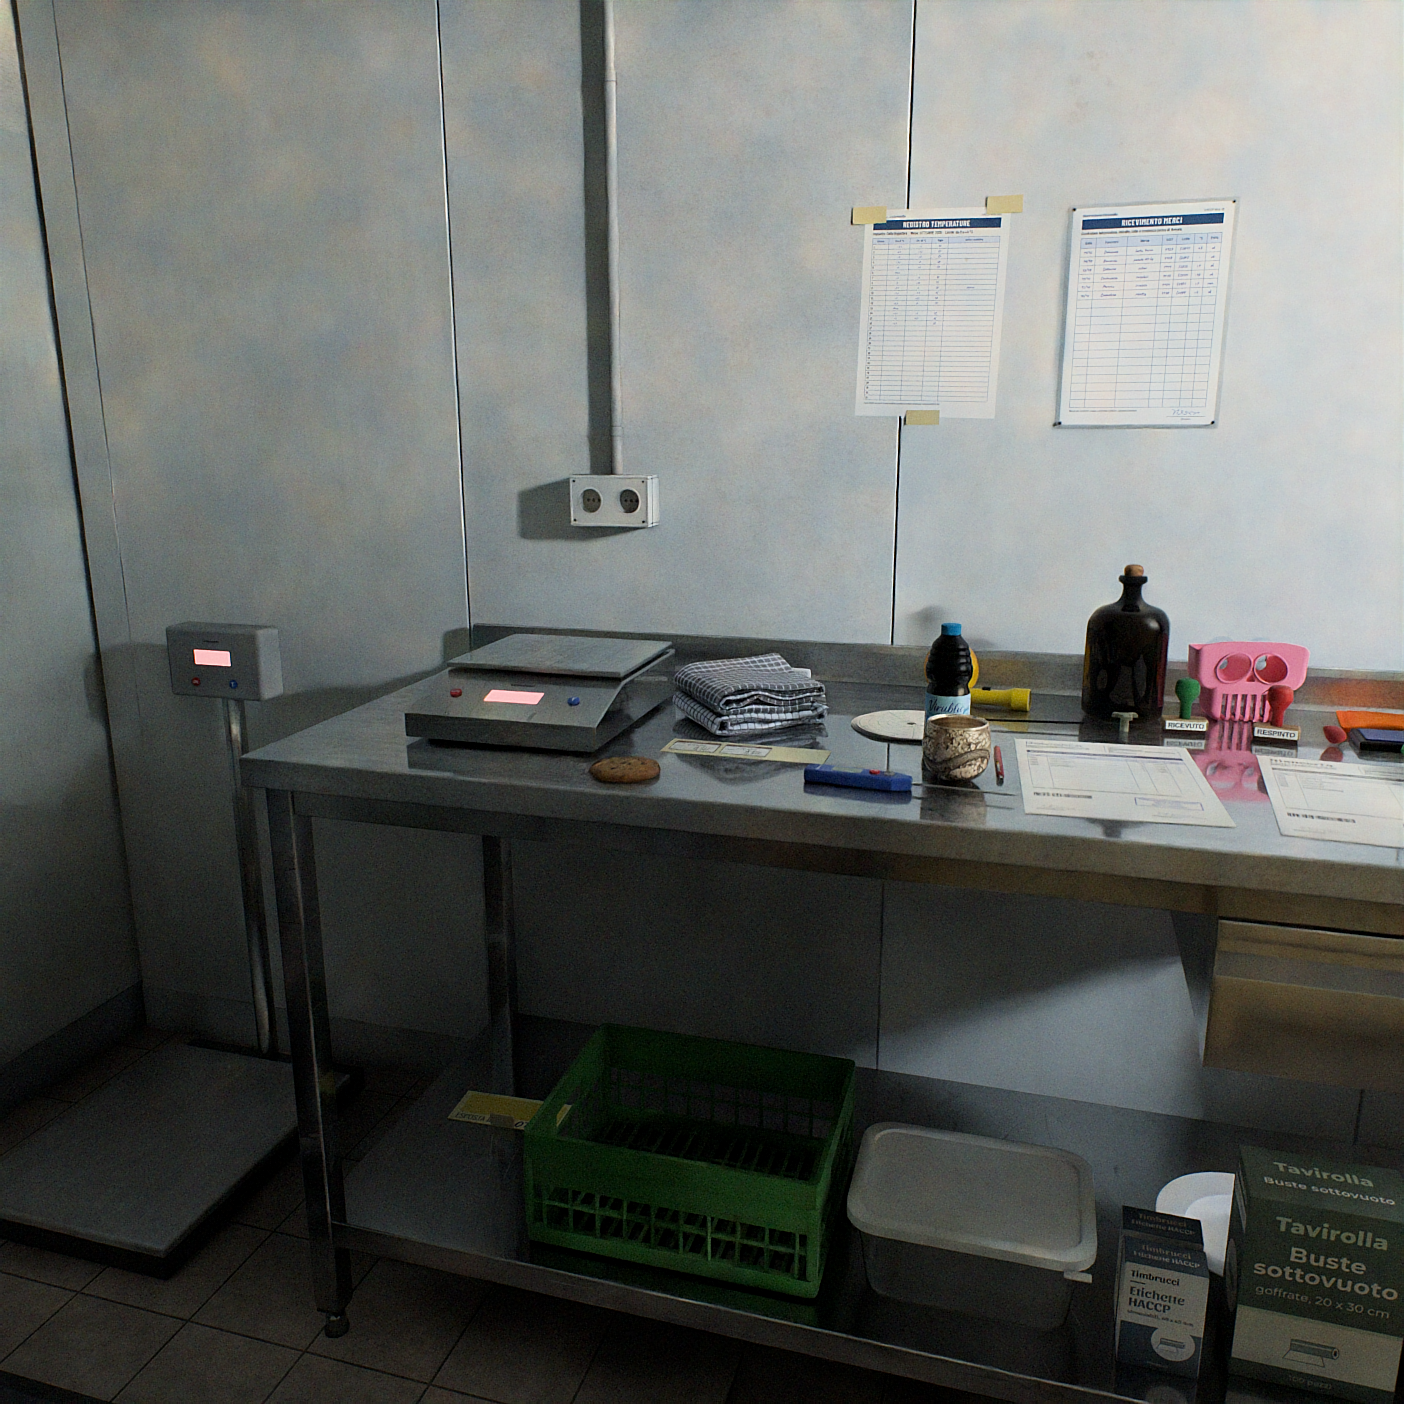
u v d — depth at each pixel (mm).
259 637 2032
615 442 1886
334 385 2037
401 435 2022
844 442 1802
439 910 2228
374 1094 2265
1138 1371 1354
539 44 1800
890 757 1434
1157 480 1684
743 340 1812
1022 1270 1515
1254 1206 1296
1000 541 1767
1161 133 1583
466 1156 1753
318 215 1973
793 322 1783
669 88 1758
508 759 1433
